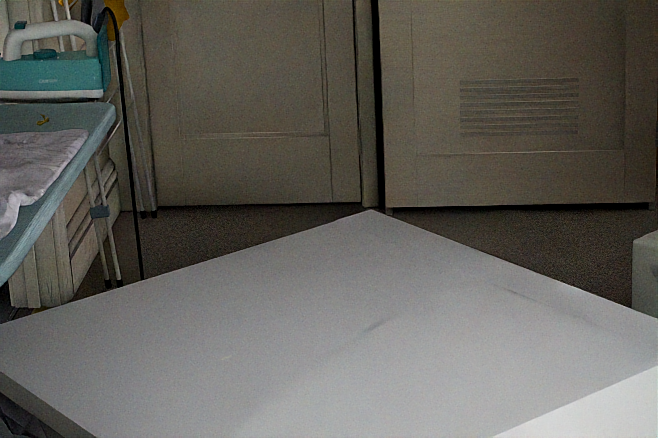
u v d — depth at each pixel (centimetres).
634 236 457.8
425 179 476.5
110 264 455.9
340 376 179.1
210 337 190.4
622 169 471.4
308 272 208.0
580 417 172.2
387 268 208.1
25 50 405.6
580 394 172.4
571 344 184.2
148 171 490.7
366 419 169.2
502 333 187.9
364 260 211.1
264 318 194.9
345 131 483.8
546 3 456.8
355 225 223.6
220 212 492.0
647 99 463.8
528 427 167.5
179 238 472.7
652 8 454.9
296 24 474.9
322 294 201.1
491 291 199.6
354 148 485.4
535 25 459.2
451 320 192.0
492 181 475.3
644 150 469.0
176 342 189.5
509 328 189.1
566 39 459.9
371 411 170.9
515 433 166.5
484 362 180.8
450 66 464.9
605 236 458.8
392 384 176.7
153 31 477.4
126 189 494.6
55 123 274.5
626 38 458.3
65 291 430.0
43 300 428.5
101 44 289.2
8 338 192.7
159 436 167.7
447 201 478.3
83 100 290.9
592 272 434.5
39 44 407.7
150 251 463.9
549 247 452.9
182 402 174.8
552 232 463.6
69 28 291.0
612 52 460.3
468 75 465.4
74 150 257.8
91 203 431.1
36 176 246.0
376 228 222.2
